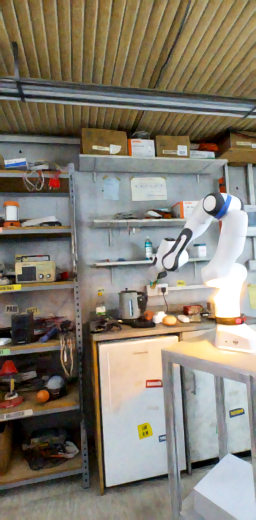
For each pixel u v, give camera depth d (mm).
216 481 1241
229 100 1467
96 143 1837
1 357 1860
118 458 1517
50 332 1685
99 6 1059
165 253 1507
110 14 1097
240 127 2057
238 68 1434
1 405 1551
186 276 2179
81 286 2000
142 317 1808
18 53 1256
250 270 2305
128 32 1182
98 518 1357
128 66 1380
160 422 1579
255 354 1094
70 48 1250
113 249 2066
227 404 1659
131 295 1838
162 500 1441
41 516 1387
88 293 2008
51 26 1130
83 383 1580
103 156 1814
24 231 1561
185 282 2175
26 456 1664
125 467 1522
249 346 1121
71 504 1449
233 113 1595
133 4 1058
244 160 2249
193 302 2179
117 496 1483
